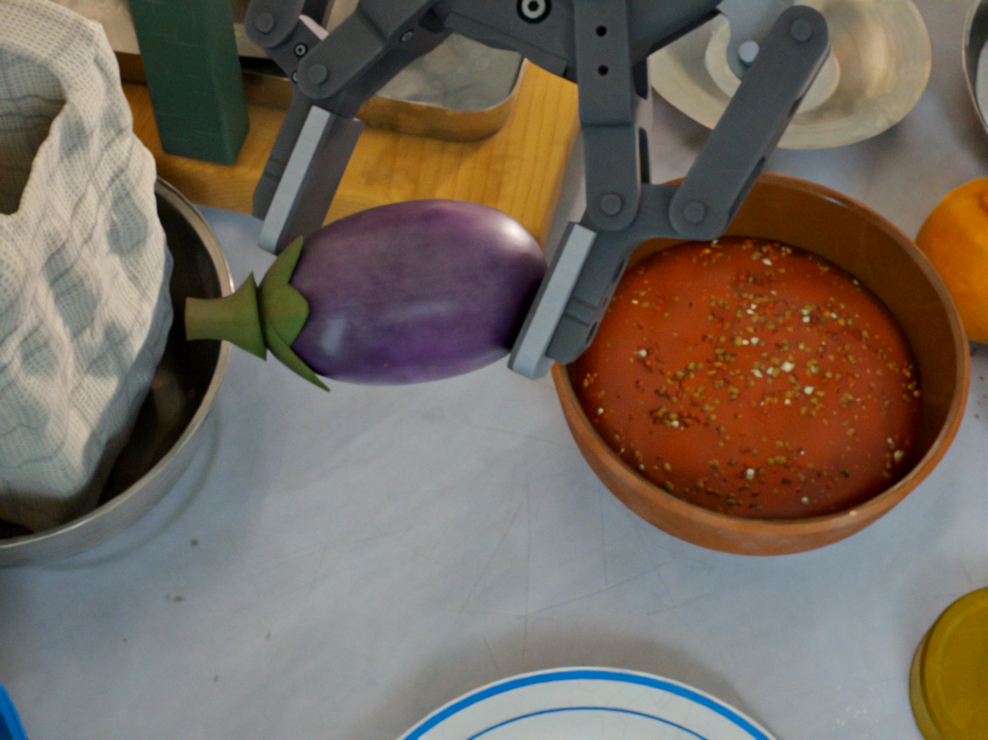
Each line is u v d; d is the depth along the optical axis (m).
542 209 0.644
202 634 0.587
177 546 0.606
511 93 0.640
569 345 0.363
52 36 0.489
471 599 0.596
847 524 0.531
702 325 0.593
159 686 0.575
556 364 0.562
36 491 0.552
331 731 0.567
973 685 0.560
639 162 0.355
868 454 0.571
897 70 0.713
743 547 0.546
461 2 0.359
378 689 0.576
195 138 0.641
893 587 0.599
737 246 0.624
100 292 0.521
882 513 0.541
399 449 0.631
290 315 0.360
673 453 0.570
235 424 0.636
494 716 0.552
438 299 0.357
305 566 0.603
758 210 0.620
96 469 0.565
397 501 0.618
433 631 0.589
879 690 0.576
